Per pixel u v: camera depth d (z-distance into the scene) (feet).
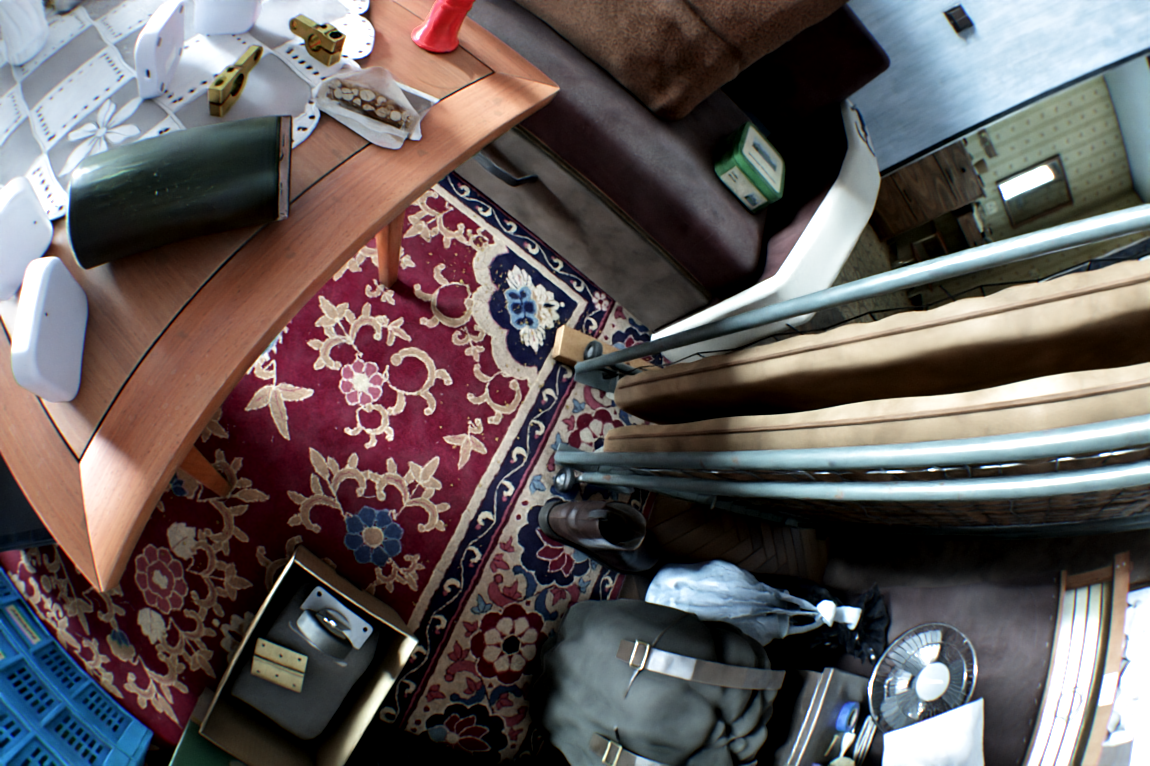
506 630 2.423
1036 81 1.843
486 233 3.015
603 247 2.929
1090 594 1.350
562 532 2.539
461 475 2.537
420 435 2.460
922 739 1.339
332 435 2.179
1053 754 0.777
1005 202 6.692
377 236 2.046
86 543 0.395
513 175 2.686
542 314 3.112
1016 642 1.636
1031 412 0.793
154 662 1.183
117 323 0.528
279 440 2.003
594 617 2.188
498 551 2.538
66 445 0.409
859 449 1.189
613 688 1.762
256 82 0.767
